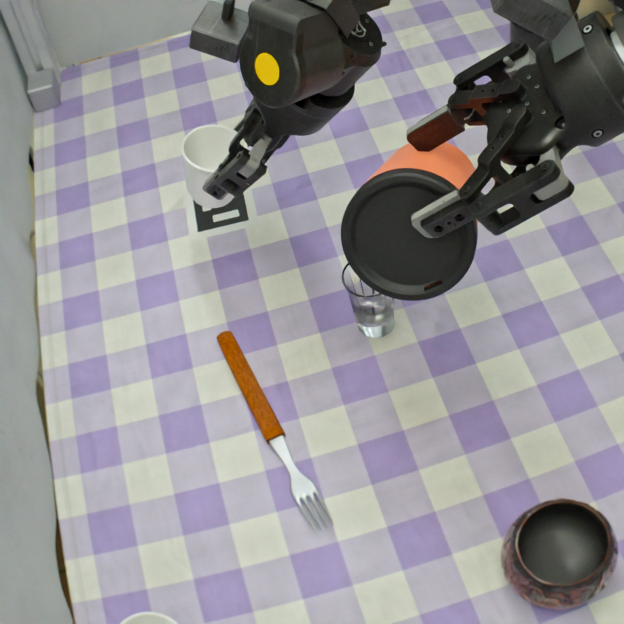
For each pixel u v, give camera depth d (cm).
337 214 89.7
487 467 67.8
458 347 76.8
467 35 110.1
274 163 95.8
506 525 63.8
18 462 61.7
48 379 76.3
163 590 60.8
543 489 65.9
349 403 73.3
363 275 57.5
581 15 240.5
